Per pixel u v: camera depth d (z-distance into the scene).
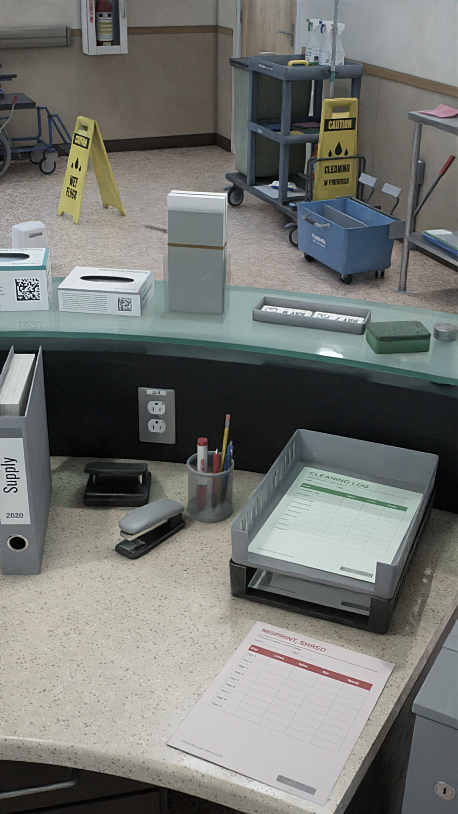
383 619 1.418
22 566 1.543
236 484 1.810
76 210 5.933
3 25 7.021
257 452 1.830
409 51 5.330
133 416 1.843
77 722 1.268
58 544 1.627
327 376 1.719
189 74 7.732
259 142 6.052
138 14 7.371
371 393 1.704
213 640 1.419
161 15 7.444
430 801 1.171
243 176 6.273
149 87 7.649
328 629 1.445
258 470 1.847
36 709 1.287
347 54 5.933
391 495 1.654
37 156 7.315
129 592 1.516
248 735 1.253
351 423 1.743
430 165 5.332
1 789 1.350
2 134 7.159
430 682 1.148
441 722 1.109
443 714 1.103
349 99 5.338
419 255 5.515
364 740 1.249
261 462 1.837
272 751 1.229
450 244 4.593
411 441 1.713
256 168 6.120
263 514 1.593
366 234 4.927
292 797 1.165
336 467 1.734
